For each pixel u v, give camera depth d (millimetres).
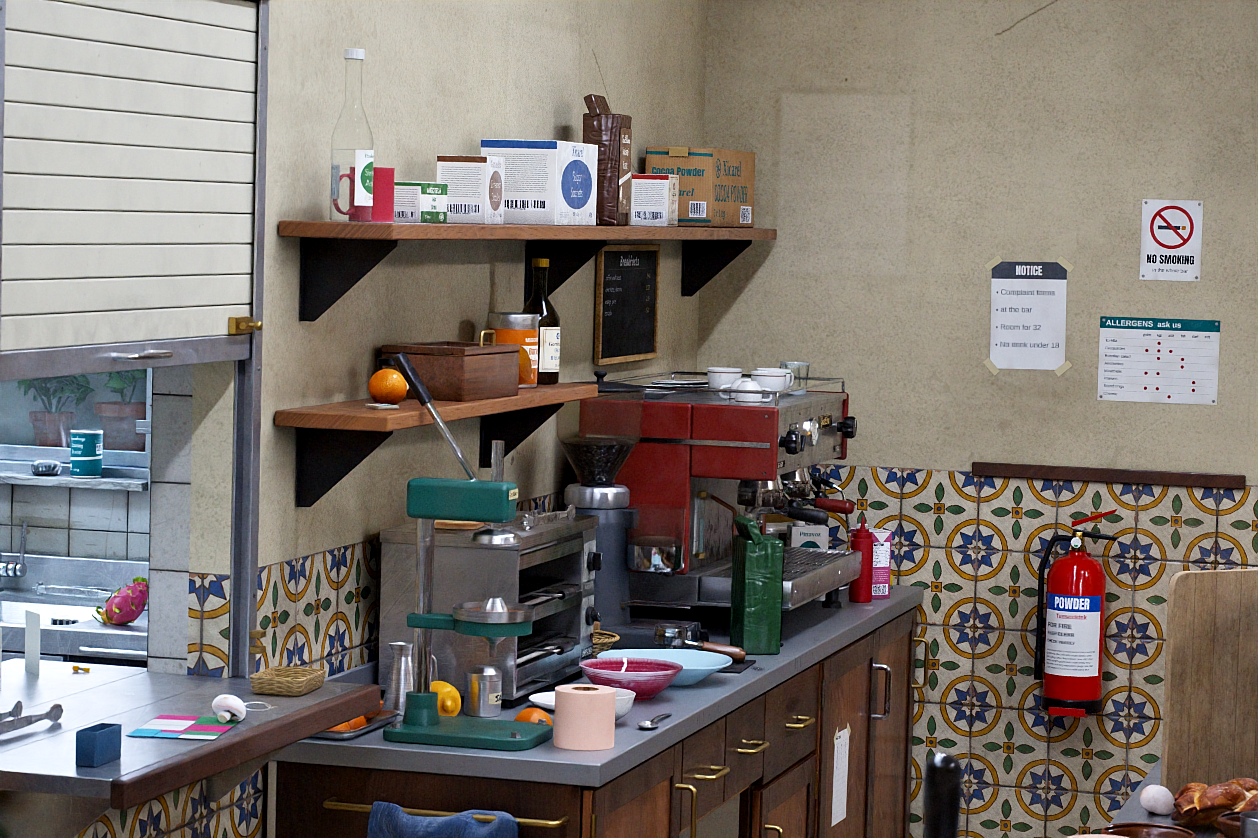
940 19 7974
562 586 6268
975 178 7971
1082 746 7973
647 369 7754
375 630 6023
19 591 7425
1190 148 7816
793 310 8122
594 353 7300
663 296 7863
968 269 7988
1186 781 5094
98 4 4712
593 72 7211
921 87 7997
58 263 4624
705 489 7128
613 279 7396
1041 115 7915
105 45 4740
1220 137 7794
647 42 7624
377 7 5885
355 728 5580
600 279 7286
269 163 5426
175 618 5375
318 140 5635
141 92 4868
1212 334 7824
